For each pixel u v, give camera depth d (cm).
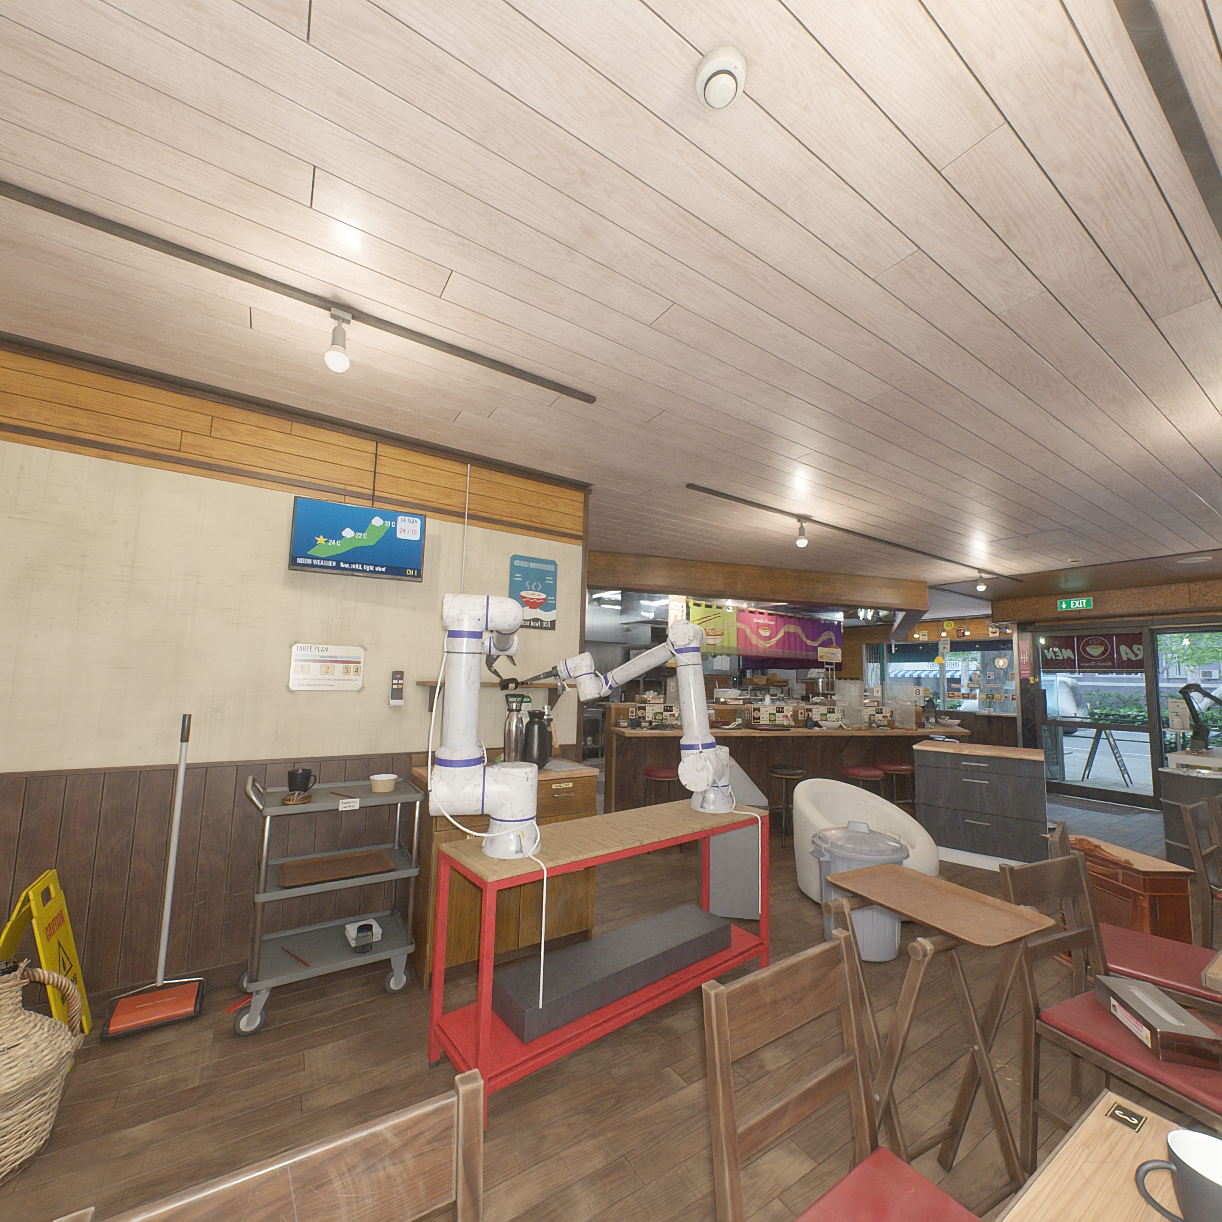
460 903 227.4
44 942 170.1
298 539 232.1
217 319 179.5
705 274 154.0
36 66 104.9
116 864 202.9
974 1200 135.2
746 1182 138.4
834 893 260.6
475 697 177.4
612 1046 188.3
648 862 379.2
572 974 188.9
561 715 311.2
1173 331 173.0
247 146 119.8
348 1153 58.7
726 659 1012.7
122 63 104.0
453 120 113.0
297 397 229.3
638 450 273.4
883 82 103.8
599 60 101.4
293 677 238.4
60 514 201.1
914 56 99.4
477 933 230.5
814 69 101.9
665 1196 134.1
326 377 213.1
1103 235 137.3
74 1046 148.4
